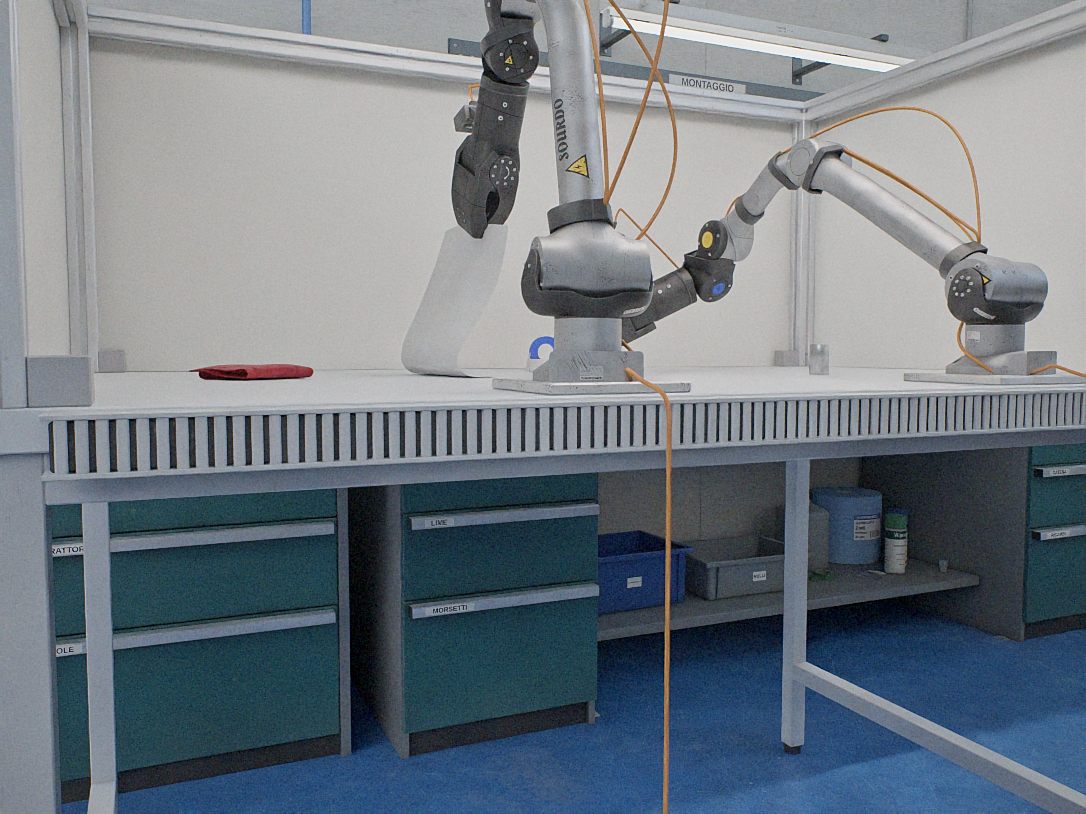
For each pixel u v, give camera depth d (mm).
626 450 773
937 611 3238
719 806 1884
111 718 1527
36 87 1108
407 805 1887
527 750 2145
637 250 860
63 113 1453
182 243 1572
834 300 2015
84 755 1887
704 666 2712
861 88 1872
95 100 1505
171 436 632
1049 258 1532
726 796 1926
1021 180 1577
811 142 1298
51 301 1212
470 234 1278
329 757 2108
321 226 1664
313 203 1656
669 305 1531
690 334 1995
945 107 1723
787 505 2107
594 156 882
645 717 2338
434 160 1741
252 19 2579
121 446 617
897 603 3384
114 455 618
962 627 3094
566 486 2208
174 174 1560
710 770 2045
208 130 1577
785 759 2100
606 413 768
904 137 1817
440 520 2048
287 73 1624
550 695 2224
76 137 1470
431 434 707
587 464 805
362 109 1681
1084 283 1476
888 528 3103
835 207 2004
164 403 674
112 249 1529
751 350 2063
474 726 2178
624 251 856
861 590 2888
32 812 645
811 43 2875
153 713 1938
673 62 3150
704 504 3314
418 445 704
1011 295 1062
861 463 3611
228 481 684
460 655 2120
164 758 1952
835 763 2080
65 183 1460
